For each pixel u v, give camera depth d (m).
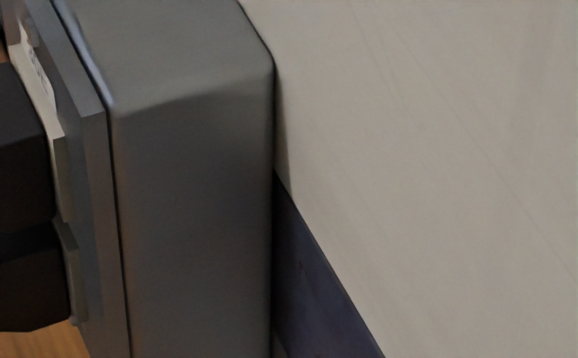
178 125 0.332
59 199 0.363
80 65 0.330
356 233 0.318
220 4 0.343
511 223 0.244
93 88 0.326
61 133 0.348
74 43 0.336
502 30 0.227
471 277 0.266
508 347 0.260
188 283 0.373
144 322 0.376
